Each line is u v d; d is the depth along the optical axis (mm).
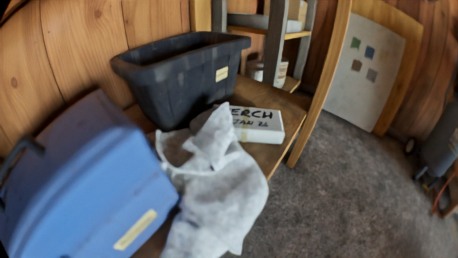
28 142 63
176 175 286
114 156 118
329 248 400
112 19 302
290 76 1233
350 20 649
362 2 529
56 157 91
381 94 722
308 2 744
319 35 888
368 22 576
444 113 308
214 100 445
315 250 405
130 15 345
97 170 104
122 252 151
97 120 137
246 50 999
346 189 579
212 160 271
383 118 786
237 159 312
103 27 292
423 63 424
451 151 236
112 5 273
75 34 224
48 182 69
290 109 489
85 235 92
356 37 681
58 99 256
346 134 852
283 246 430
